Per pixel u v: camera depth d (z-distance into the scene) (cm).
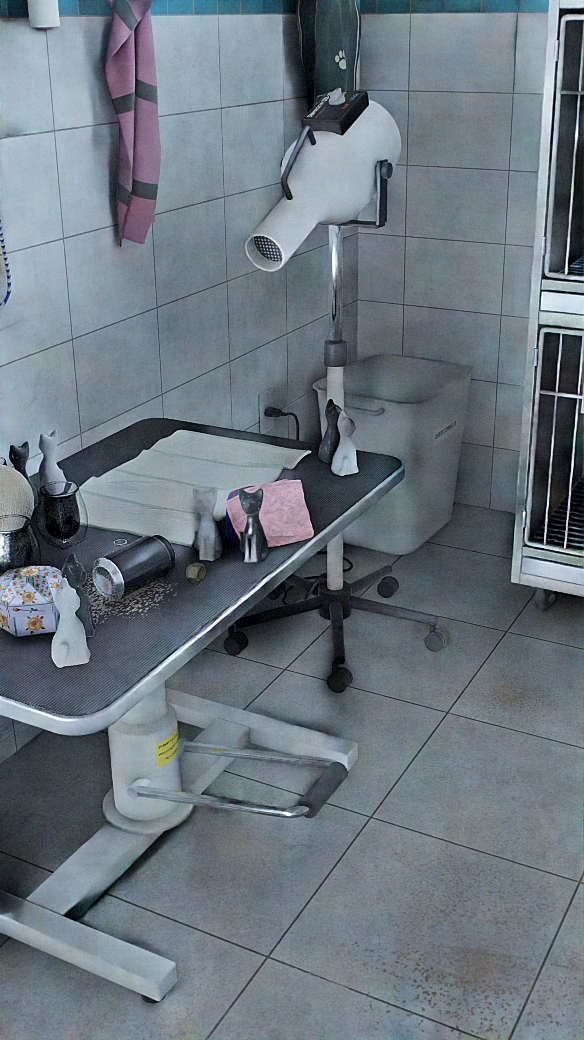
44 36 206.5
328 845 209.5
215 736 231.7
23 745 239.2
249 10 265.0
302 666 267.5
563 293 251.5
